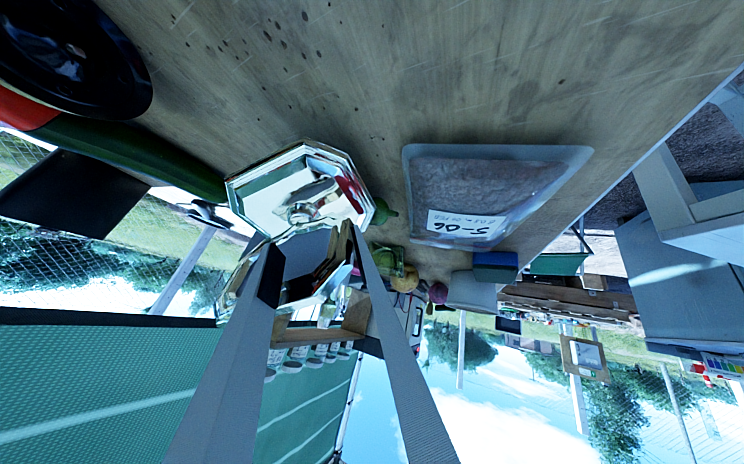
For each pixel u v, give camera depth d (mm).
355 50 94
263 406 691
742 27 66
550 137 113
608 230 1313
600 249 1560
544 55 82
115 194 300
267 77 116
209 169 231
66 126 149
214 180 227
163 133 190
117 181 300
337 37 91
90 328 374
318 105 126
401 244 343
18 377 310
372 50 93
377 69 100
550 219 185
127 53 114
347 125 136
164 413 464
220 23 96
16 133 260
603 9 68
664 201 248
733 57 72
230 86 127
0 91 89
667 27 69
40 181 244
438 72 96
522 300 2158
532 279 2635
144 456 436
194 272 29143
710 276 719
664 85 83
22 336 314
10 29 82
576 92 91
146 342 438
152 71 129
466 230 186
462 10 75
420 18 80
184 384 495
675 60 76
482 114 110
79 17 97
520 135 116
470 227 179
